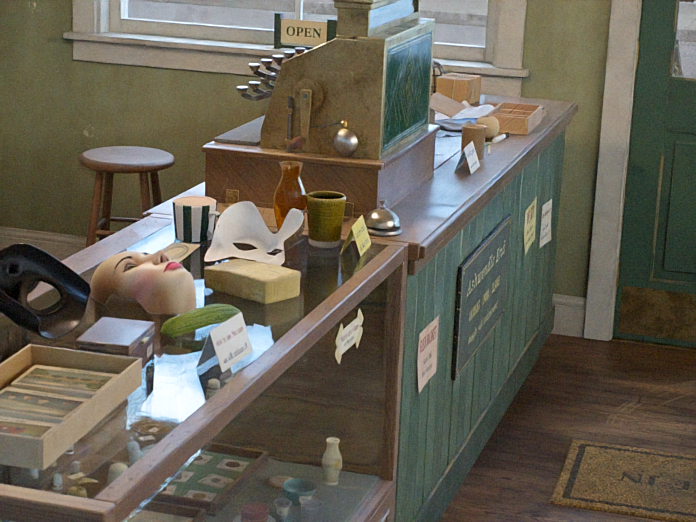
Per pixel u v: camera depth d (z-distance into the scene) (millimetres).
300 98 3544
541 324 5268
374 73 3519
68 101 6214
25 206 6385
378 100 3532
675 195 5611
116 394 2351
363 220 3345
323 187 3578
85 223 6322
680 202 5612
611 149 5601
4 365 2395
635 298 5737
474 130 4246
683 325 5709
